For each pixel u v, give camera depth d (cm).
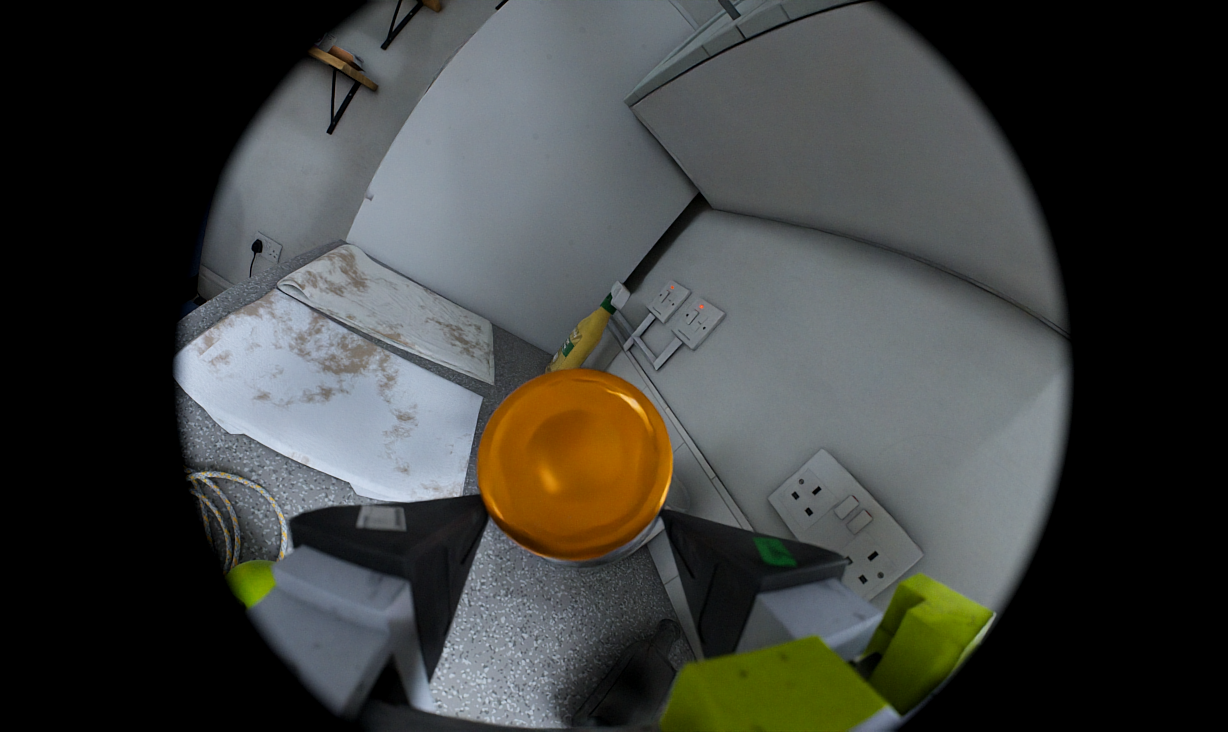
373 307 35.3
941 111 10.8
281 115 45.9
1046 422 11.5
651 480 7.9
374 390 26.0
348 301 31.7
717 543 6.4
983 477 15.3
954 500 16.7
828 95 18.3
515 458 8.0
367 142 68.4
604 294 69.2
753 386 38.2
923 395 22.3
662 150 54.4
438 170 43.1
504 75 37.5
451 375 38.8
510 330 65.9
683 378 48.5
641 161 54.6
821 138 23.9
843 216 32.1
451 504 6.9
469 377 41.5
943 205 17.6
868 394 26.8
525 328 66.9
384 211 42.9
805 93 20.0
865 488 23.4
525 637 18.6
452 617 5.1
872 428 25.2
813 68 16.7
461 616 16.9
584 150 50.0
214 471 9.0
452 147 41.8
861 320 30.2
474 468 29.6
